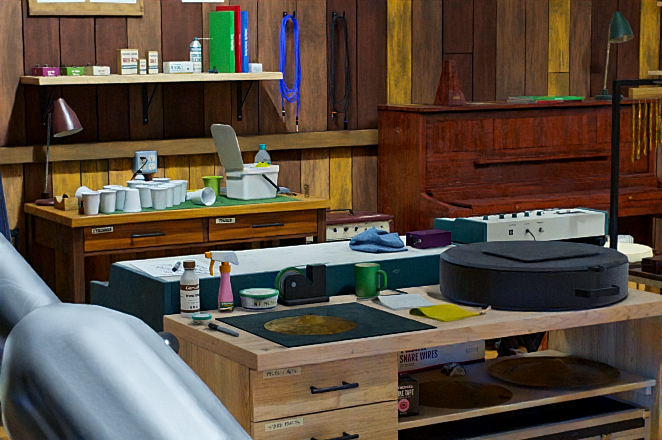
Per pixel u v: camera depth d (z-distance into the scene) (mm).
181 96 6555
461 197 6825
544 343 6732
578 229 5053
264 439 3613
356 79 7035
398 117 6882
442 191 6785
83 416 308
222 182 6710
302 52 6852
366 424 3767
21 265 358
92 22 6298
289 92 6797
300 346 3627
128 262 4451
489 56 7419
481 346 4560
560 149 7201
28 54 6165
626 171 7437
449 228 5009
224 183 6715
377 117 7108
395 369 3795
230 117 6693
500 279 4071
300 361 3607
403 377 3975
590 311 4083
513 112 7031
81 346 320
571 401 4388
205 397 318
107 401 309
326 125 6964
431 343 3809
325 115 6955
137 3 6381
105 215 5744
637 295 4303
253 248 6833
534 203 6830
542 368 4366
